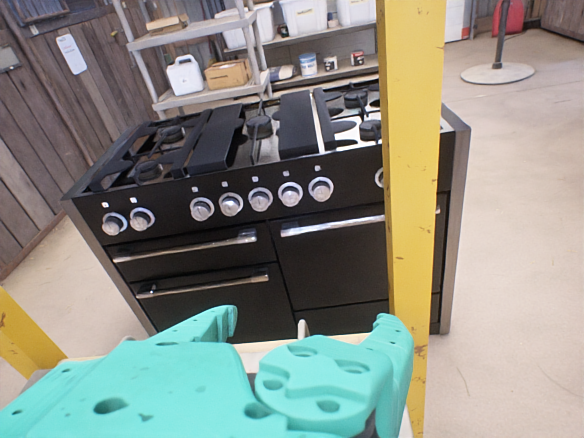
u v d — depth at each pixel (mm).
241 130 1198
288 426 51
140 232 1062
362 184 969
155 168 1056
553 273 1490
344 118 1111
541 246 1618
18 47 2525
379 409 71
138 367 60
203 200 991
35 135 2578
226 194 981
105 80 3354
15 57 2482
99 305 1865
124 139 1329
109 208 1011
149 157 1089
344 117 1116
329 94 1226
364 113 1049
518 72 3267
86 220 1036
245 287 1198
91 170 1140
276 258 1126
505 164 2192
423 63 195
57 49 2804
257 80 2691
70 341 1700
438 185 971
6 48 2421
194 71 2805
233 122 1183
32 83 2606
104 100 3312
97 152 3125
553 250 1587
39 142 2605
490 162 2241
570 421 1061
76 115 2925
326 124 1018
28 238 2427
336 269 1151
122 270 1151
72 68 2931
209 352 65
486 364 1242
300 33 4014
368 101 1190
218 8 4570
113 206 1008
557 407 1096
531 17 4568
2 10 2382
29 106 2559
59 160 2770
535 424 1071
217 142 1067
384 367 67
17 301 2023
